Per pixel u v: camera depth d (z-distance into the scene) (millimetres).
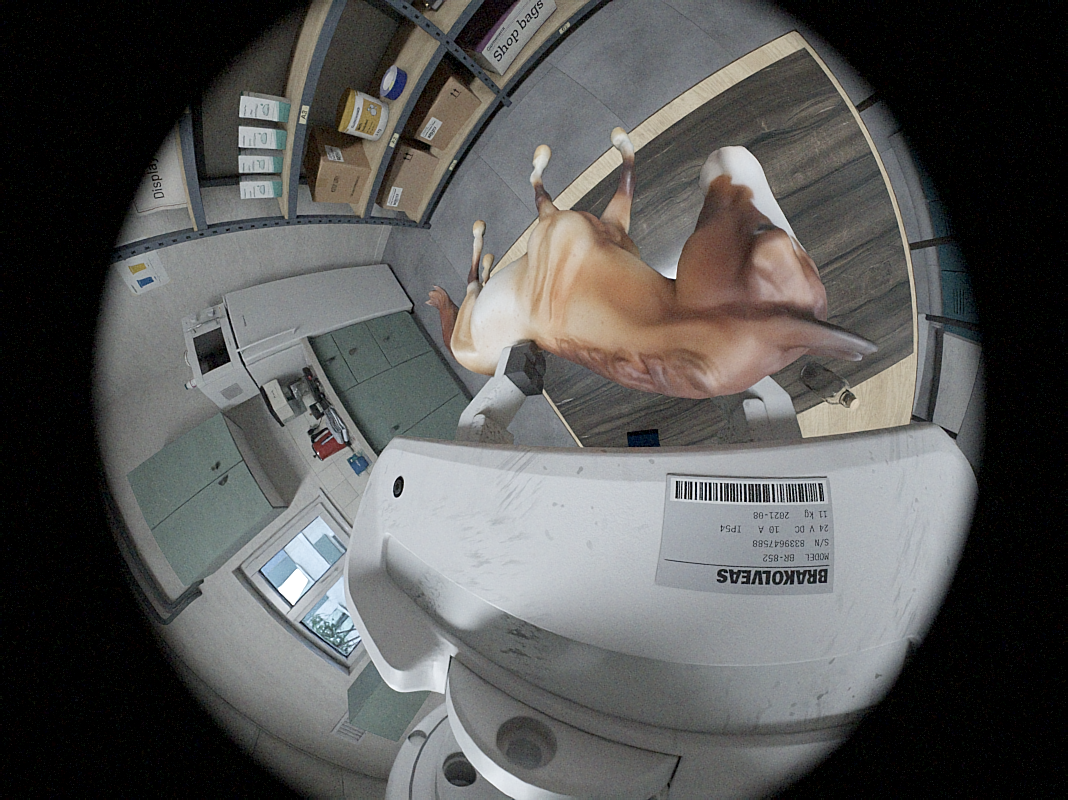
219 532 316
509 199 846
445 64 346
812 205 95
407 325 1366
